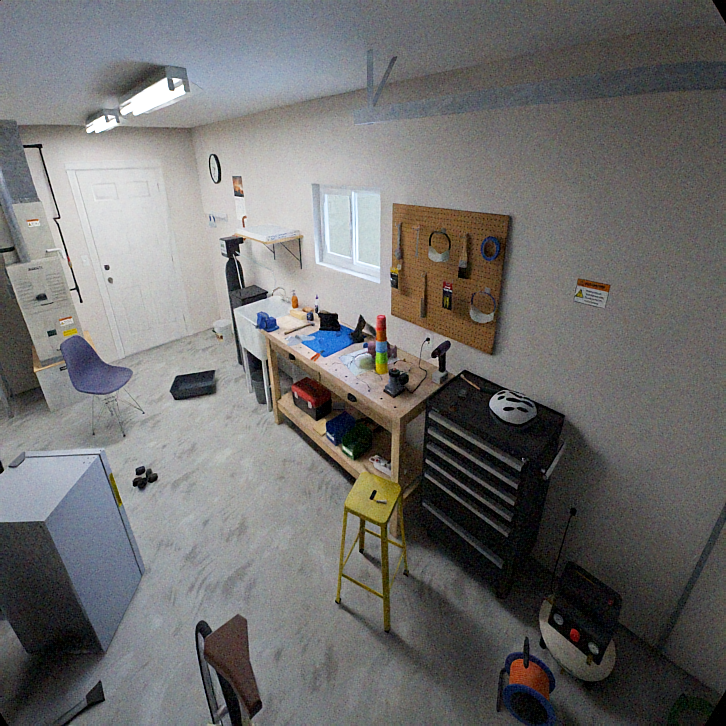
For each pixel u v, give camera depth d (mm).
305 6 1108
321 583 2279
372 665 1897
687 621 1754
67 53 1472
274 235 3301
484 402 2098
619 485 1850
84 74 1833
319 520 2683
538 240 1855
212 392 4195
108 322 4758
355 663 1907
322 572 2341
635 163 1479
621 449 1800
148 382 4414
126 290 4825
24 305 3552
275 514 2735
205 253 5462
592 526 2016
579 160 1628
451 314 2369
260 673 1877
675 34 1288
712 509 1568
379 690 1805
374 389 2364
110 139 4304
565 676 1828
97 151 4243
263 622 2089
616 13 1184
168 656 1949
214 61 1690
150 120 3901
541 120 1703
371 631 2037
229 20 1202
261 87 2334
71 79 1923
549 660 1890
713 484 1544
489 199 1998
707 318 1428
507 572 1977
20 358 4195
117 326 4856
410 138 2288
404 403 2223
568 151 1651
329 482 2998
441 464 2159
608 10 1160
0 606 1791
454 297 2317
